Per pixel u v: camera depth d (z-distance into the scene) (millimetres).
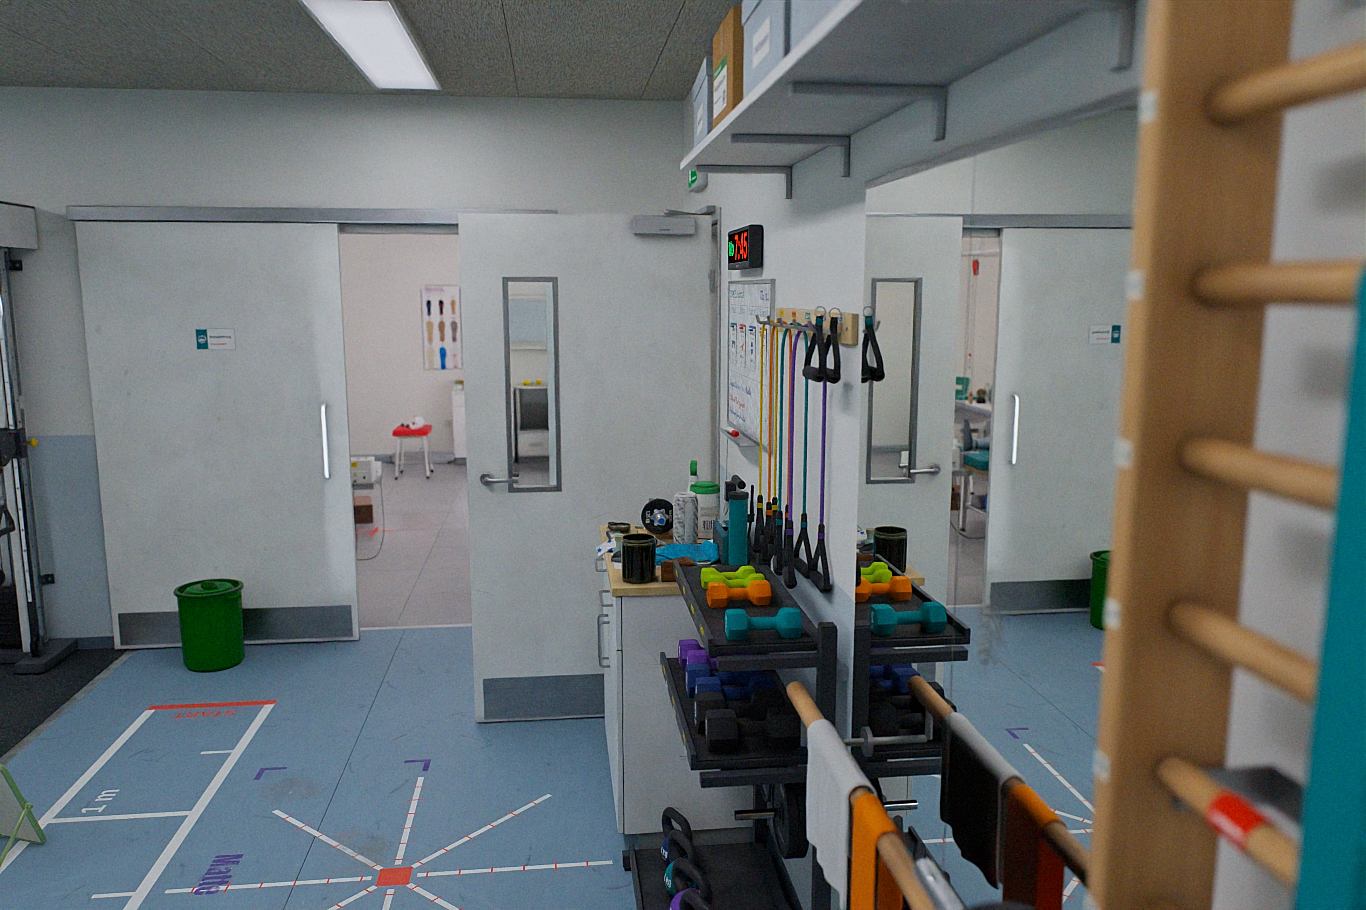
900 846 1646
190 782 3883
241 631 5109
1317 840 764
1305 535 947
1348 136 887
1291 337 960
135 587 5255
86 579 5280
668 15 3617
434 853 3393
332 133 5079
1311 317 934
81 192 4986
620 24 3739
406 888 3195
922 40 1452
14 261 4992
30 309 5042
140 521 5206
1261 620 1009
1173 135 883
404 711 4538
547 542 4313
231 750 4153
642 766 3333
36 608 5012
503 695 4396
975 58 1565
